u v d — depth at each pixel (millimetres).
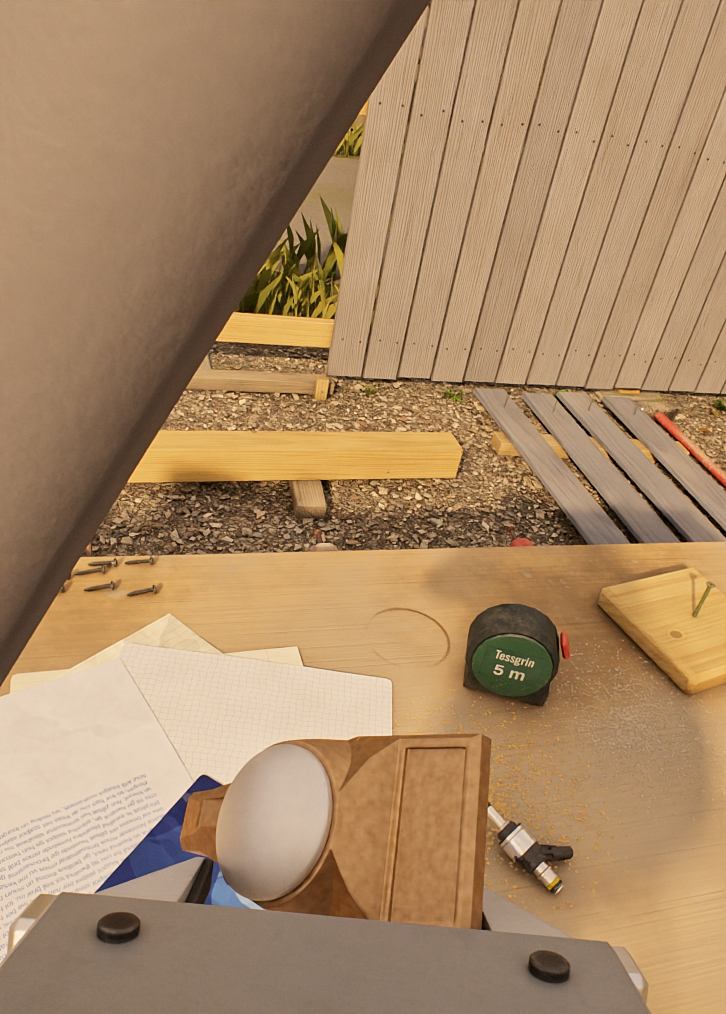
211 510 2141
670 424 3038
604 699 678
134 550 1955
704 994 488
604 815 582
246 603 692
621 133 2580
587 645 731
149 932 120
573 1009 112
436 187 2536
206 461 2125
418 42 2268
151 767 540
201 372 2660
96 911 124
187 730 569
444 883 160
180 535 2039
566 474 2524
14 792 509
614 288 2911
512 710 649
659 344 3115
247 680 618
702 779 627
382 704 626
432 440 2372
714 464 2841
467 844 160
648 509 2443
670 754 642
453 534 2265
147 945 116
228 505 2180
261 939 121
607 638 744
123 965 111
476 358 2927
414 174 2480
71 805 508
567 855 538
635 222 2779
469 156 2493
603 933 508
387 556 782
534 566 814
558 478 2494
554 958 121
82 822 500
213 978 110
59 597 657
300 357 3012
